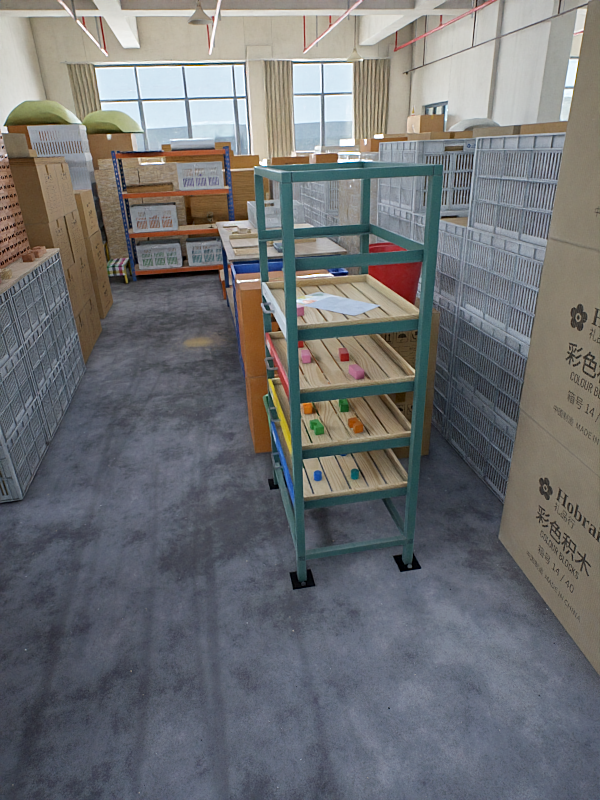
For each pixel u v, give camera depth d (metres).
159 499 2.320
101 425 2.979
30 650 1.632
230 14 7.563
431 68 9.737
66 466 2.597
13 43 8.187
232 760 1.315
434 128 9.285
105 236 7.198
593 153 1.307
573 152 1.379
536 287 1.820
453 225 2.368
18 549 2.057
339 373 1.721
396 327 1.521
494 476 2.274
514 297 1.957
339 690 1.473
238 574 1.891
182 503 2.287
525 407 1.731
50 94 9.746
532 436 1.706
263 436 2.605
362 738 1.352
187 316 4.901
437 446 2.637
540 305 1.596
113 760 1.325
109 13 7.245
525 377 1.716
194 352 4.011
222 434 2.832
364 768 1.286
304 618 1.703
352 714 1.410
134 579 1.888
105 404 3.229
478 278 2.229
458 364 2.465
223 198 6.987
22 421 2.454
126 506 2.283
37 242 3.369
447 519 2.124
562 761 1.284
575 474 1.504
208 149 6.070
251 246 3.501
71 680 1.533
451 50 8.946
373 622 1.679
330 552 1.809
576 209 1.389
